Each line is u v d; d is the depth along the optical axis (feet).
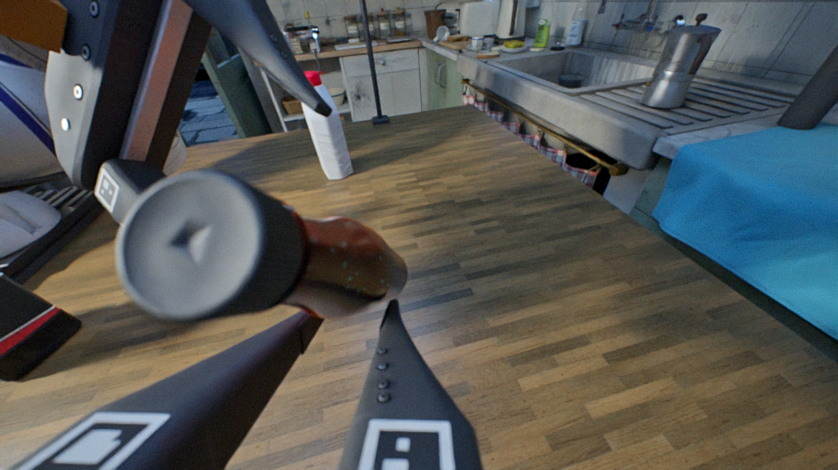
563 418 0.960
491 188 2.087
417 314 1.311
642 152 1.987
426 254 1.608
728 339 1.125
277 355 0.328
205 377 0.260
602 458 0.874
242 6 0.370
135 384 1.154
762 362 1.052
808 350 1.073
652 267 1.425
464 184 2.156
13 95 0.720
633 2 3.665
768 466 0.834
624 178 2.330
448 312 1.308
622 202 2.397
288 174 2.490
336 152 2.207
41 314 1.244
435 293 1.396
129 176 0.507
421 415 0.213
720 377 1.023
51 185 7.752
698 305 1.247
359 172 2.425
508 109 3.626
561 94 2.706
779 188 1.358
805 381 0.995
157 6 0.446
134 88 0.490
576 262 1.485
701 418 0.934
